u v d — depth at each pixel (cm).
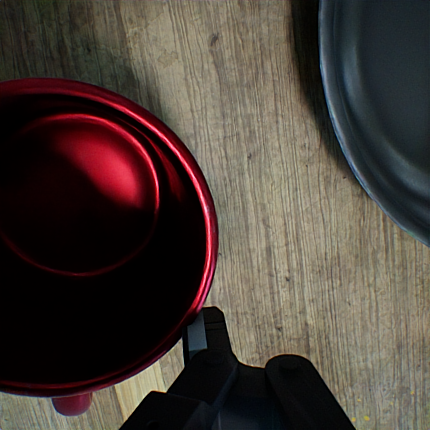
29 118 19.0
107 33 19.2
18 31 18.6
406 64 21.7
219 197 21.7
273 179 22.0
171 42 19.8
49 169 19.6
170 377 23.2
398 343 25.3
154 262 19.2
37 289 19.0
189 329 13.8
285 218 22.5
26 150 19.3
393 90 21.9
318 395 10.6
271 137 21.5
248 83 20.8
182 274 15.2
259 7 20.2
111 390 22.7
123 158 20.1
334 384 25.1
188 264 14.8
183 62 20.1
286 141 21.7
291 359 11.7
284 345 24.0
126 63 19.6
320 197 22.6
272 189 22.1
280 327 23.7
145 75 19.9
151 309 15.9
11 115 15.3
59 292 19.5
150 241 21.2
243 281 22.8
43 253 20.4
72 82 12.0
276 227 22.5
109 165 20.0
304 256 23.1
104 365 14.3
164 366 23.0
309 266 23.3
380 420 26.2
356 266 23.8
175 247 17.2
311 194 22.5
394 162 22.2
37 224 20.0
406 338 25.4
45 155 19.4
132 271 20.4
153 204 20.9
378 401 25.9
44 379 13.8
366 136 21.3
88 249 20.6
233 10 20.0
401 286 24.6
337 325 24.4
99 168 20.0
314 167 22.2
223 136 21.1
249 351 23.7
